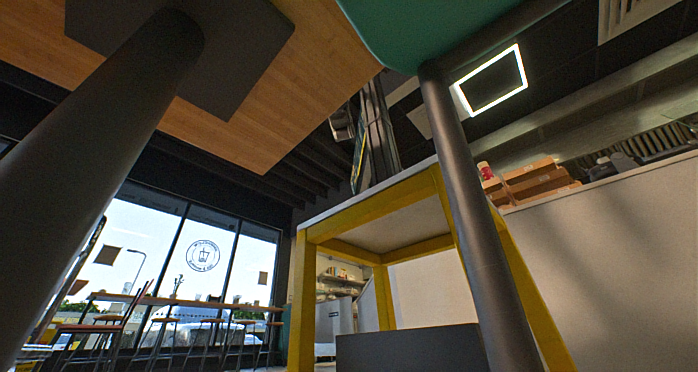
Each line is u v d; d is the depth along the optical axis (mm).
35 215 177
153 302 3328
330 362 4634
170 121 579
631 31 2231
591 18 2125
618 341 941
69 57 447
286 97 538
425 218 511
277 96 535
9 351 157
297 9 400
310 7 399
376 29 183
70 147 208
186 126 594
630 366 900
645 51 2397
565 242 1164
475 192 137
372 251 674
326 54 464
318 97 542
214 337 3942
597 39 2276
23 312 164
